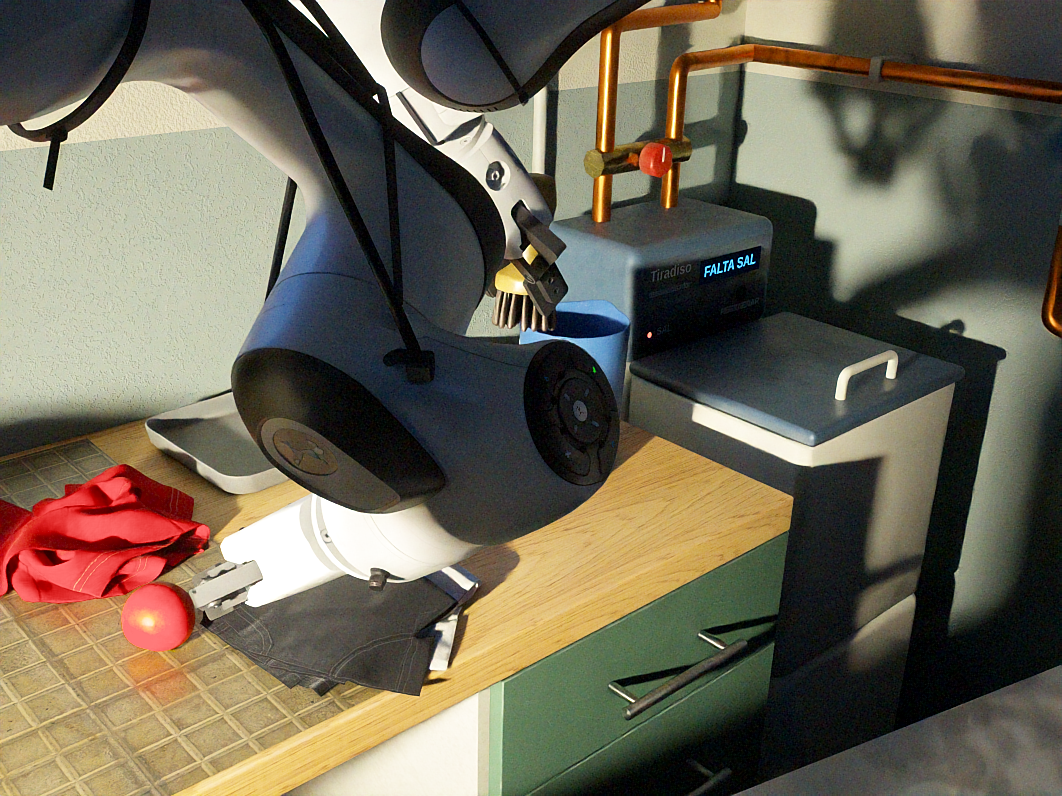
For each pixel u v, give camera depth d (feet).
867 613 5.030
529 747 3.341
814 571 4.579
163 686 2.890
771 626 4.096
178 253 4.282
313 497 2.171
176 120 4.119
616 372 3.854
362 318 1.699
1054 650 5.580
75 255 4.024
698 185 6.183
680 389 4.669
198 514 3.705
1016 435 5.456
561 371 1.739
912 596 5.336
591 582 3.392
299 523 2.139
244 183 4.375
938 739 2.675
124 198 4.079
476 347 1.730
